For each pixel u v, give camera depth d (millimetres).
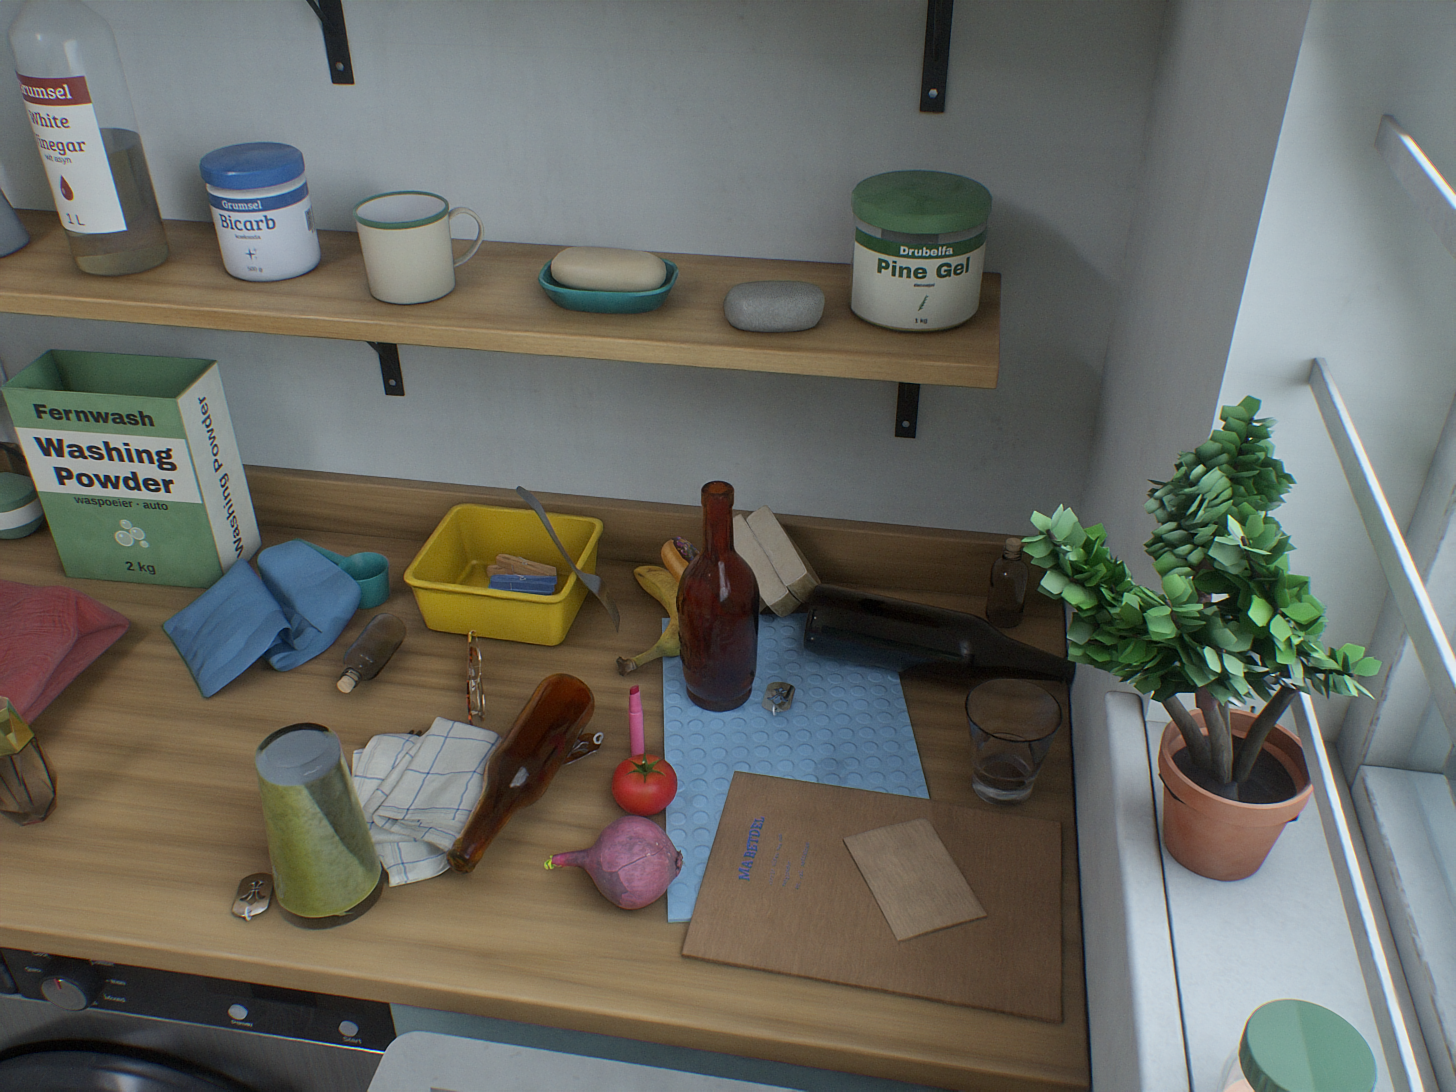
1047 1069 988
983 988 1042
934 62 1195
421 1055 1024
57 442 1413
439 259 1226
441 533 1458
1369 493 627
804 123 1250
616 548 1534
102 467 1423
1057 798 1219
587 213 1338
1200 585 659
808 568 1390
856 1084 1058
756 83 1238
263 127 1350
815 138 1256
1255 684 669
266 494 1582
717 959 1065
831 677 1356
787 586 1357
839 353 1147
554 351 1190
